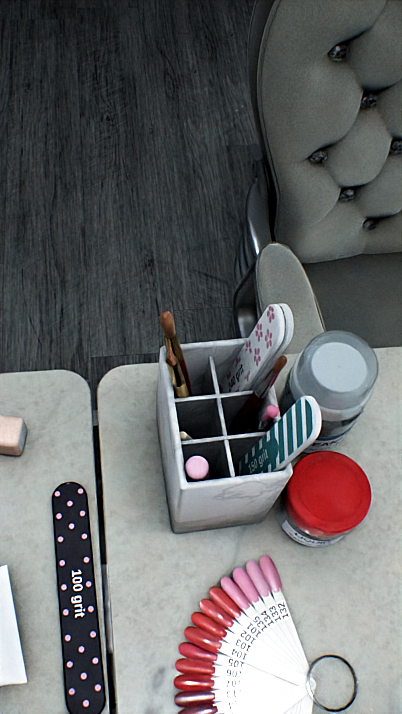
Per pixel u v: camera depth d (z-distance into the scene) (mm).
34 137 1765
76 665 483
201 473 429
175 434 447
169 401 457
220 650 495
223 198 1716
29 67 1888
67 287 1557
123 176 1725
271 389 467
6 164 1714
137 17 2025
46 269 1576
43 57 1911
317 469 510
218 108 1867
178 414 493
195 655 495
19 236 1613
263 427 463
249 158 1788
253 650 497
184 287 1582
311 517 491
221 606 511
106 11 2028
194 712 476
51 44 1940
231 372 506
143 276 1587
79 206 1669
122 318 1531
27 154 1735
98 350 1488
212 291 1583
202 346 479
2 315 1510
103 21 2005
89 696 474
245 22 2054
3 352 1468
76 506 537
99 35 1973
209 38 2004
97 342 1497
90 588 509
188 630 500
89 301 1544
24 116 1797
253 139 1822
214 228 1669
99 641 492
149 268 1599
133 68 1917
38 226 1631
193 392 544
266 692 486
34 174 1706
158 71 1919
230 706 480
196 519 504
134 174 1731
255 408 481
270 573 524
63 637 491
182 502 456
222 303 1570
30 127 1780
